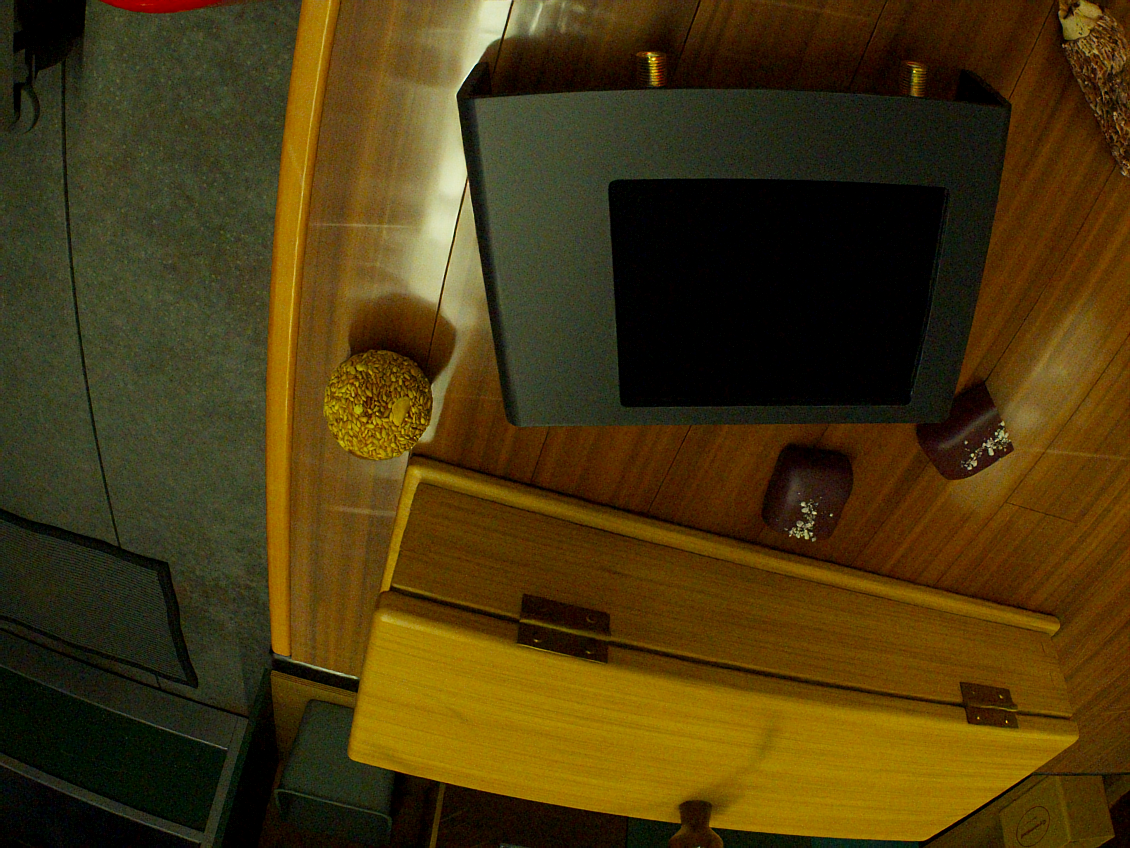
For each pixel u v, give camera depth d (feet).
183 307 3.723
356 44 0.589
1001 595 1.005
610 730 0.873
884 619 0.945
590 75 0.601
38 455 4.569
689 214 0.582
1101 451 0.818
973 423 0.750
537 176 0.563
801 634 0.889
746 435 0.844
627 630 0.825
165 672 6.272
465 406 0.844
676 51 0.582
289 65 2.883
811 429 0.832
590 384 0.687
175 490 4.660
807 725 0.848
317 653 1.203
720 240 0.594
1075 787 4.849
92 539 5.091
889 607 0.963
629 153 0.546
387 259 0.730
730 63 0.584
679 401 0.701
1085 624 1.050
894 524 0.920
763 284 0.617
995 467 0.848
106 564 5.271
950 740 0.876
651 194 0.573
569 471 0.896
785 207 0.570
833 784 0.961
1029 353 0.740
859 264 0.596
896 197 0.554
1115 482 0.850
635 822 5.344
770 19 0.555
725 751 0.897
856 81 0.581
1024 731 0.875
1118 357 0.729
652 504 0.923
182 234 3.437
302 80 0.612
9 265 3.563
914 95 0.514
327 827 5.561
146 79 2.899
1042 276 0.679
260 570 5.125
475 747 0.928
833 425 0.826
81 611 5.796
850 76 0.579
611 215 0.587
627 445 0.865
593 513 0.908
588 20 0.570
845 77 0.580
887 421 0.690
